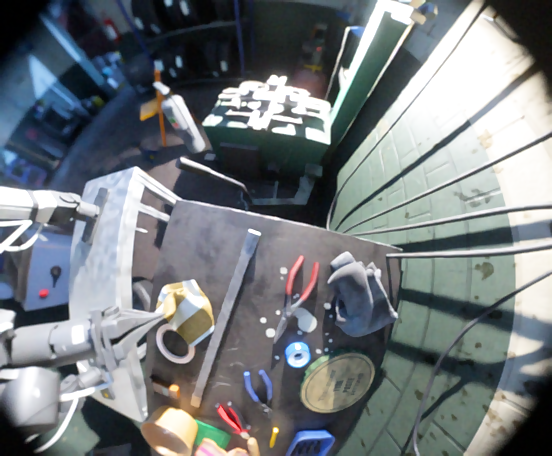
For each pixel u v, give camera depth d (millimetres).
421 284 216
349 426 186
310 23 798
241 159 934
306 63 870
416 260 245
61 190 1321
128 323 125
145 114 957
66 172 1398
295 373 229
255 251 278
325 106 735
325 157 986
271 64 1448
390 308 225
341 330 247
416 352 167
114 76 1899
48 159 1234
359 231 529
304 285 266
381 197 416
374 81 369
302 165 916
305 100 631
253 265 273
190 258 274
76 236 275
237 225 287
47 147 1099
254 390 219
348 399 196
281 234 285
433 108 182
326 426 190
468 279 122
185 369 225
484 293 91
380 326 230
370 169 495
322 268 272
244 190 633
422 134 233
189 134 1103
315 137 670
